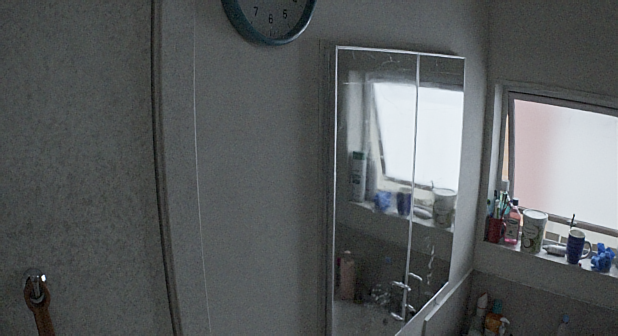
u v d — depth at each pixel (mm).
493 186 1781
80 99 469
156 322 603
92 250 506
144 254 577
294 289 856
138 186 558
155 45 544
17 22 376
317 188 871
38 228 436
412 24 1096
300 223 844
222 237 690
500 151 1790
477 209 1758
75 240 483
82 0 446
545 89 1483
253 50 690
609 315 1363
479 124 1633
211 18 613
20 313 414
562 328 1526
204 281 655
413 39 1110
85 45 462
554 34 1427
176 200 597
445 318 1614
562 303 1521
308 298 897
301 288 873
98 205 509
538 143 1743
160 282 604
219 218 681
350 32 889
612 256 1429
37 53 407
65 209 467
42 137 430
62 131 453
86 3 451
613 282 1355
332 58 814
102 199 513
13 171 400
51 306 455
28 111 409
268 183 760
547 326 1577
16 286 409
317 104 836
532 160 1800
